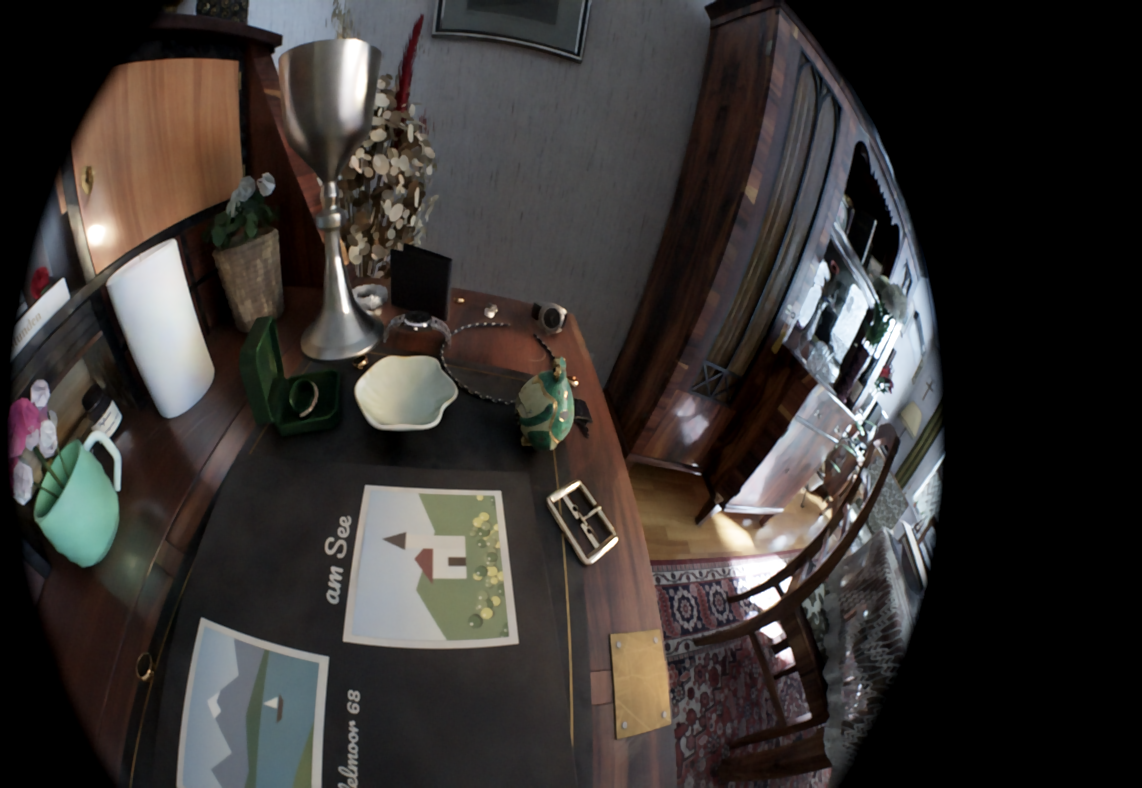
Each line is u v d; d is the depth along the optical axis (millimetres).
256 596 139
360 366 318
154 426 208
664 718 128
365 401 256
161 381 194
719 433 1049
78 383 155
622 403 1301
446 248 1176
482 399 317
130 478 159
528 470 262
